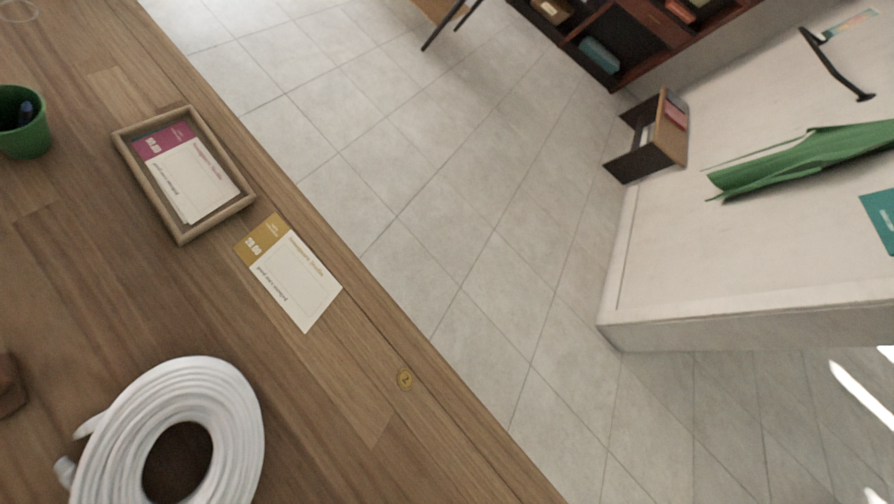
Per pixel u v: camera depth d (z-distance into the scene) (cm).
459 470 46.3
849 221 134.4
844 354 257.7
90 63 57.6
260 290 48.9
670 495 149.1
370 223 165.0
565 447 143.1
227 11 205.4
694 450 165.4
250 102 176.4
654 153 243.9
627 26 342.9
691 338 152.1
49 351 37.8
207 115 60.7
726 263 157.9
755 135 210.3
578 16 365.4
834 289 119.1
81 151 49.8
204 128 56.8
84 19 61.7
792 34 269.3
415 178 190.9
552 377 157.8
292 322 48.3
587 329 180.0
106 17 63.7
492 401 141.9
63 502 32.7
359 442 43.8
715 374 197.2
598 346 176.8
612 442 152.0
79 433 34.6
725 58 310.7
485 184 209.5
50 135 49.4
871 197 129.0
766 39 290.0
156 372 36.9
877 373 260.8
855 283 116.2
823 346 123.4
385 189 179.1
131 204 48.6
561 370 161.5
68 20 60.4
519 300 173.7
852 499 186.1
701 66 323.2
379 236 163.3
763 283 139.4
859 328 114.5
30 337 37.8
